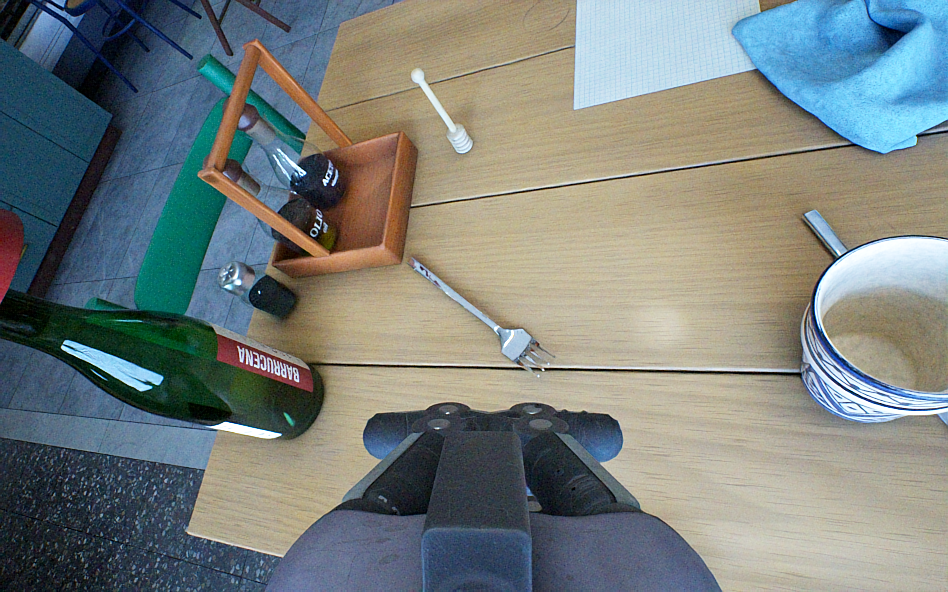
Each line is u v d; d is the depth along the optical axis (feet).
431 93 1.562
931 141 1.160
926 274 0.831
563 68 1.736
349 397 1.575
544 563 0.274
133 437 5.712
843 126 1.214
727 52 1.481
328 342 1.702
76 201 8.381
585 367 1.299
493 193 1.653
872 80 1.154
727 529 1.038
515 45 1.885
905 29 1.226
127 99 9.589
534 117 1.705
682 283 1.275
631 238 1.382
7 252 0.851
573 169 1.553
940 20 1.249
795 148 1.287
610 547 0.295
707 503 1.070
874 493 0.963
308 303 1.816
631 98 1.565
